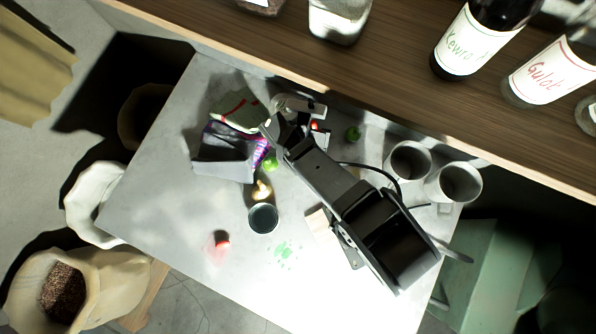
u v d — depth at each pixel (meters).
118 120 1.200
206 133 0.773
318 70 0.364
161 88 1.229
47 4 0.877
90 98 1.147
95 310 1.134
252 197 0.744
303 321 0.699
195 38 0.399
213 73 0.852
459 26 0.282
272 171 0.781
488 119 0.340
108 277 1.173
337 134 0.794
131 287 1.294
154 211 0.774
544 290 0.883
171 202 0.777
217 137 0.762
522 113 0.339
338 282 0.714
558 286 0.869
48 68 0.895
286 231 0.746
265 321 1.489
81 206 1.180
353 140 0.757
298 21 0.380
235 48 0.377
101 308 1.154
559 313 0.817
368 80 0.358
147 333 1.505
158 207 0.776
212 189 0.779
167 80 1.500
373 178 0.763
